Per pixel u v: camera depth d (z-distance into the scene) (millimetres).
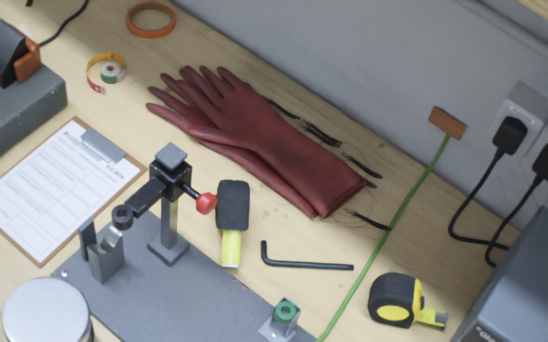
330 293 937
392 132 1137
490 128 933
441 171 1118
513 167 1013
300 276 947
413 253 998
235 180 948
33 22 1181
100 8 1227
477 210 1066
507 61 909
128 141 1047
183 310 873
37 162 991
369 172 1075
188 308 876
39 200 951
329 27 1085
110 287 877
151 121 1078
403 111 1093
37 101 992
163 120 1083
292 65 1194
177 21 1233
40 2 1217
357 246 992
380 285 881
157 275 899
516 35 847
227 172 1039
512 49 892
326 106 1155
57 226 930
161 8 1239
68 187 973
